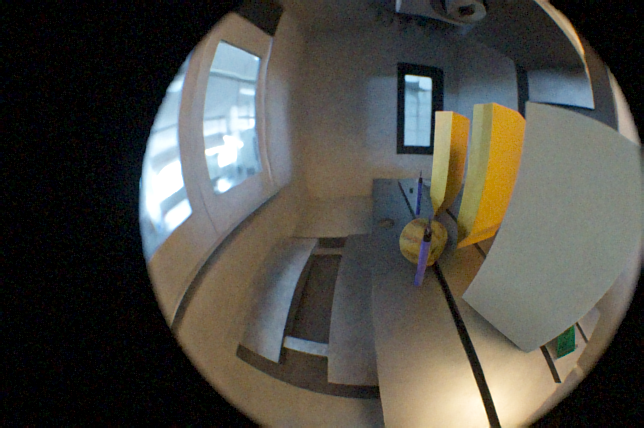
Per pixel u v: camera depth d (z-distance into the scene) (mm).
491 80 608
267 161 690
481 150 210
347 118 1078
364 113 1079
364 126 1132
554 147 67
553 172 74
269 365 158
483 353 107
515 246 119
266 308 323
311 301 452
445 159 351
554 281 74
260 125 552
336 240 811
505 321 125
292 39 428
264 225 645
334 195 1382
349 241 718
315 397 146
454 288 219
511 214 121
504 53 260
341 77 889
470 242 316
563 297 59
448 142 328
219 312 174
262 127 576
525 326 95
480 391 61
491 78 600
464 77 874
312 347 270
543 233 90
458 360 108
